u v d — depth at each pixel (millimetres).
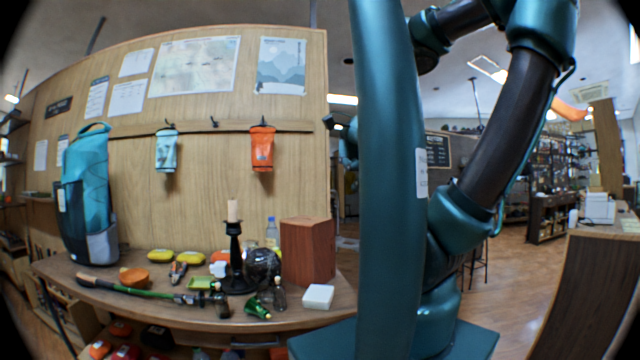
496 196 189
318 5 1291
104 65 710
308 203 1050
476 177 201
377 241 127
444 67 2074
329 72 2441
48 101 498
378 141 128
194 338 400
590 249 297
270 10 1307
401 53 124
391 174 123
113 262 517
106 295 330
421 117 129
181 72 883
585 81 1023
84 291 280
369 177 133
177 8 1016
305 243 630
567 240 437
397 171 122
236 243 619
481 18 174
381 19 125
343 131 417
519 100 146
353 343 292
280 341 465
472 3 168
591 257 281
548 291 934
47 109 496
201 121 902
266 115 1007
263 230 988
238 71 971
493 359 618
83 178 444
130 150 802
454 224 208
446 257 228
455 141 1997
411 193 121
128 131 782
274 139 1015
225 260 747
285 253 681
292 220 679
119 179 778
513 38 138
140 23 985
